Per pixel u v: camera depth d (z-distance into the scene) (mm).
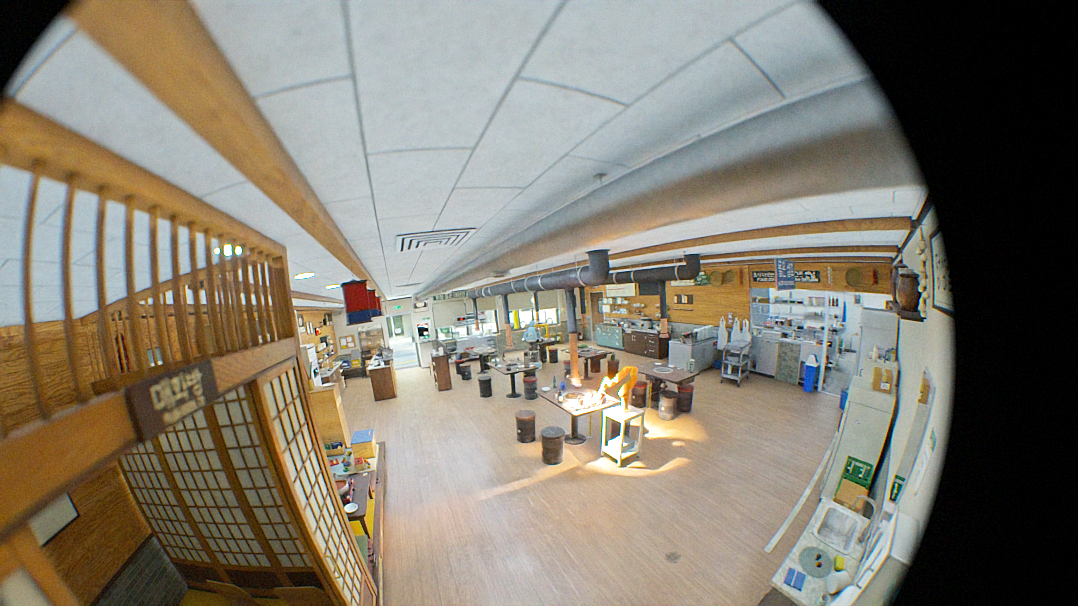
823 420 2005
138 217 487
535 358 8196
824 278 2340
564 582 1800
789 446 2052
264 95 319
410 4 206
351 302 1800
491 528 2641
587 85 383
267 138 396
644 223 686
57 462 146
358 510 2280
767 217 1001
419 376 9630
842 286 1944
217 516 1403
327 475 1455
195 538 1391
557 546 2214
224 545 1438
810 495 1245
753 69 164
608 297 9960
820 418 2086
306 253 1546
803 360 3098
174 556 1372
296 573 1555
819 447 1667
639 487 2671
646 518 2192
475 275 2443
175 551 1370
